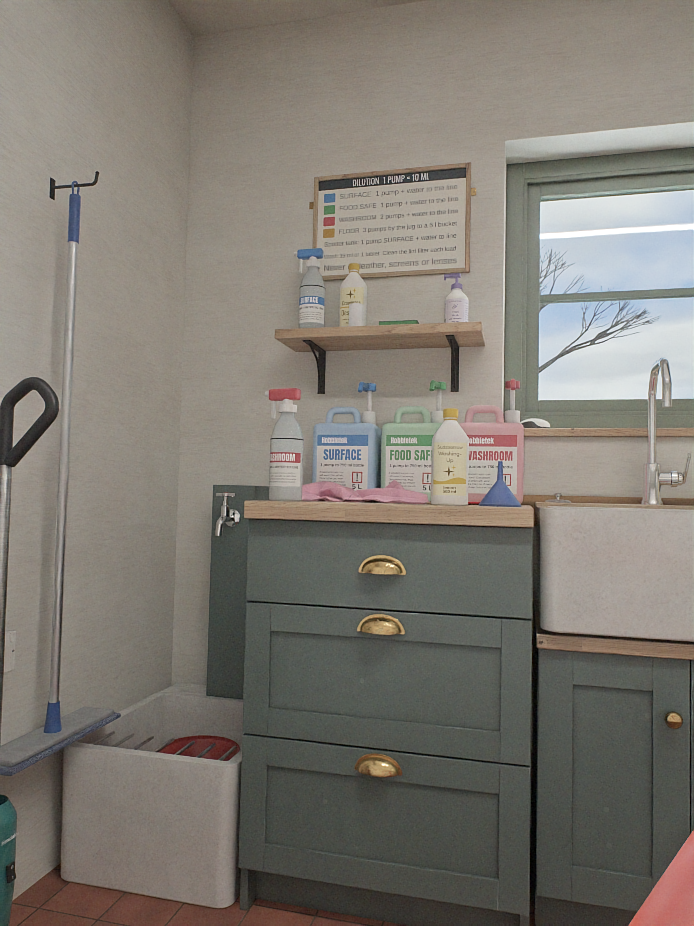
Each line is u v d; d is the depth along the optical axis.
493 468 1.890
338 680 1.530
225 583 2.115
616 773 1.454
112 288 1.944
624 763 1.452
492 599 1.450
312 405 2.223
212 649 2.114
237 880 1.605
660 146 2.126
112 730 1.863
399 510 1.483
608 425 2.140
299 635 1.557
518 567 1.440
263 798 1.550
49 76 1.679
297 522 1.564
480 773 1.438
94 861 1.648
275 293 2.274
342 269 2.215
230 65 2.358
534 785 1.715
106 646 1.933
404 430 1.957
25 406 1.609
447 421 1.548
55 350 1.710
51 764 1.712
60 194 1.723
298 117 2.286
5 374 1.546
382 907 1.542
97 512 1.886
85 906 1.569
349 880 1.493
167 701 2.120
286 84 2.303
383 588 1.508
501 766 1.428
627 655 1.454
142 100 2.085
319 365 2.217
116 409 1.969
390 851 1.482
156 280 2.175
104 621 1.923
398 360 2.161
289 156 2.287
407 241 2.168
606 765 1.460
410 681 1.491
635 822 1.441
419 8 2.203
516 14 2.126
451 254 2.131
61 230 1.728
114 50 1.941
